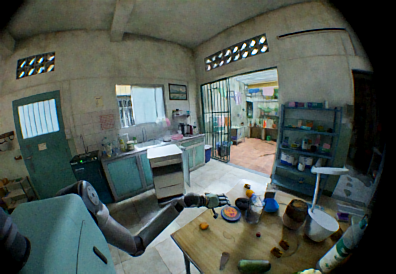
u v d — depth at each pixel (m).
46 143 1.306
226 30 1.816
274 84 3.586
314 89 0.988
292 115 1.375
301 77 1.098
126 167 1.693
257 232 0.413
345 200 0.641
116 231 0.302
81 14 0.900
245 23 1.450
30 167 1.131
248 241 0.395
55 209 0.118
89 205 0.219
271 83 3.679
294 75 1.178
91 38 1.385
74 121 1.554
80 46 1.321
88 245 0.123
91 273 0.084
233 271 0.280
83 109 1.620
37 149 1.209
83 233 0.128
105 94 1.795
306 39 0.795
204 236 0.475
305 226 0.303
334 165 0.872
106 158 1.505
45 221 0.090
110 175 1.557
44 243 0.060
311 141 1.092
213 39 2.148
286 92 1.366
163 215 0.454
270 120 4.132
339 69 0.561
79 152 1.622
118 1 0.796
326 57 0.664
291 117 1.395
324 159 1.016
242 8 1.133
